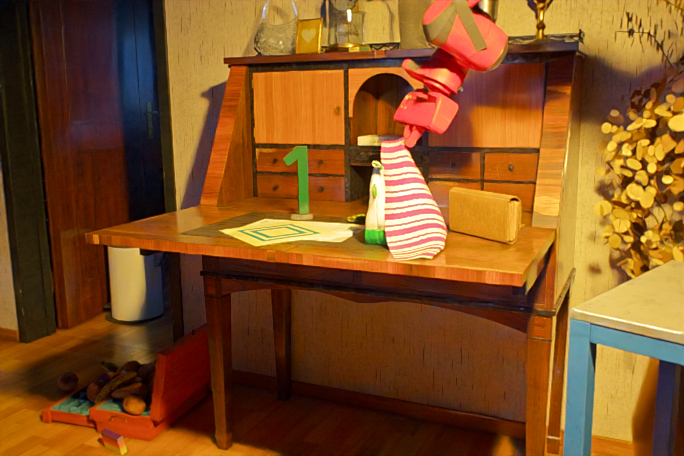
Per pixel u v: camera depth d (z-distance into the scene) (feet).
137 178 12.552
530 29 6.599
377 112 7.280
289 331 8.196
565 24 6.460
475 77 6.033
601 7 6.305
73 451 7.158
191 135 8.493
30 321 10.414
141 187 12.682
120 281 11.148
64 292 10.881
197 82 8.322
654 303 3.578
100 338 10.580
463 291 5.687
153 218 5.978
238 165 6.928
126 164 12.221
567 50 5.579
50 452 7.144
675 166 4.832
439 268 4.148
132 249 11.047
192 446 7.228
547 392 5.544
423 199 4.712
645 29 6.184
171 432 7.540
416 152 6.378
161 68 8.468
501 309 5.552
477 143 6.125
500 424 7.365
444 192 6.338
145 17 12.565
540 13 6.254
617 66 6.333
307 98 6.762
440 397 7.665
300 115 6.826
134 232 5.351
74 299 11.078
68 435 7.504
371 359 7.955
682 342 3.128
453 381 7.565
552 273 5.352
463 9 4.214
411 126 4.850
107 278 11.856
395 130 7.229
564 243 5.784
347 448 7.143
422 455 6.982
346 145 6.670
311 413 7.952
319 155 6.820
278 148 7.502
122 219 12.182
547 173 5.434
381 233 4.673
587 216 6.670
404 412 7.834
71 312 11.024
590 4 6.340
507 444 7.180
